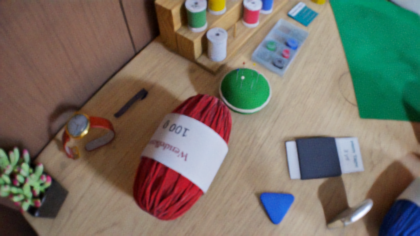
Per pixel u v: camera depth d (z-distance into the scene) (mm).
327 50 451
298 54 446
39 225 323
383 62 441
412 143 372
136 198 288
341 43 460
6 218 319
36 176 280
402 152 366
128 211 338
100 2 324
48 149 375
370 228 319
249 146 376
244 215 336
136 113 400
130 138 383
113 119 396
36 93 317
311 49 452
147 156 292
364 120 391
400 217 263
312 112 398
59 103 365
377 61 441
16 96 289
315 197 343
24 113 315
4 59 246
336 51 451
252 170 362
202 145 295
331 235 319
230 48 435
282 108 401
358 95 409
